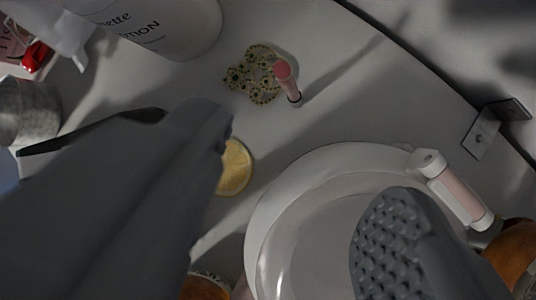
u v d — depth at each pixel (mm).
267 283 149
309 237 190
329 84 212
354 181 138
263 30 217
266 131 222
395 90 205
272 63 218
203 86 228
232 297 171
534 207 189
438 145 202
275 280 148
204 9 179
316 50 212
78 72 248
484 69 161
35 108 214
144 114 189
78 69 248
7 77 201
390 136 208
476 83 184
